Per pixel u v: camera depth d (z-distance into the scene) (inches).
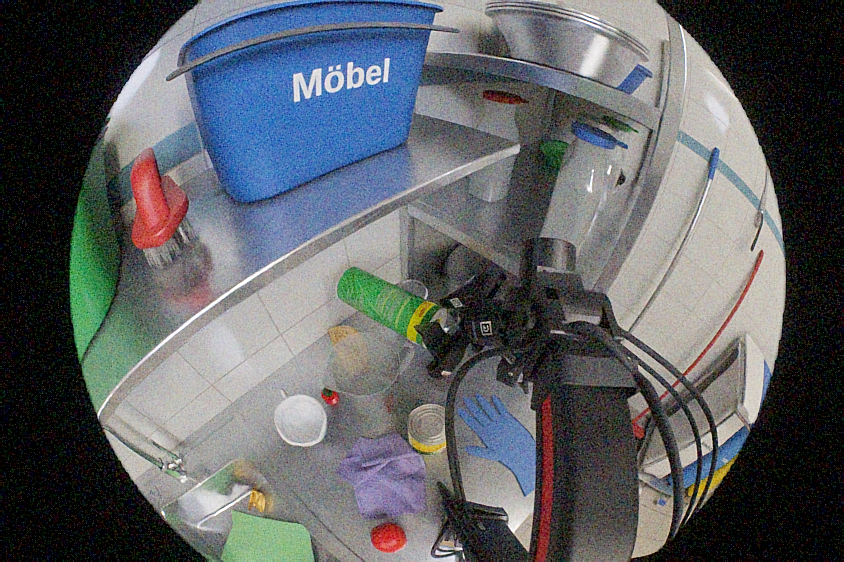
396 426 20.43
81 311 2.76
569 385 5.71
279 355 22.56
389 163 10.09
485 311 12.55
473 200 24.61
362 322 27.30
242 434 18.03
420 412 17.65
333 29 5.01
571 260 10.70
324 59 6.20
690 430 28.25
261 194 7.90
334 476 17.05
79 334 2.56
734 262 23.92
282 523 16.76
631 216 11.76
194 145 9.82
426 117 15.10
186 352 14.54
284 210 7.85
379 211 8.21
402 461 18.09
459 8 15.87
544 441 5.73
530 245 11.25
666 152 8.66
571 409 5.22
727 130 15.82
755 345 20.10
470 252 32.64
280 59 5.23
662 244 34.60
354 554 12.37
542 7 9.18
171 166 9.26
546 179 29.04
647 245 36.87
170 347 4.61
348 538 13.44
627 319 45.84
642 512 31.78
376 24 5.64
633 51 9.48
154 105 6.35
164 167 8.91
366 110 8.70
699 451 4.16
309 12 4.61
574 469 4.11
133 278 5.61
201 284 5.66
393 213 25.02
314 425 19.21
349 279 18.57
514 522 14.61
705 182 23.97
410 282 25.23
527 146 36.60
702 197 24.31
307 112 7.13
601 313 7.48
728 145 17.12
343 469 17.39
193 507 12.54
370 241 24.67
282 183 8.10
